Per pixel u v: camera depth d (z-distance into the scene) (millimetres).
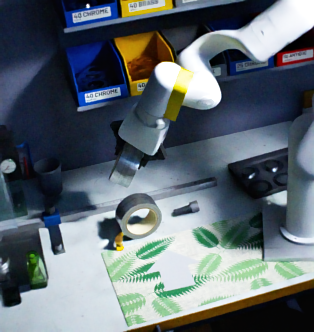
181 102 1314
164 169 1851
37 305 1436
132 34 1709
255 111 1977
